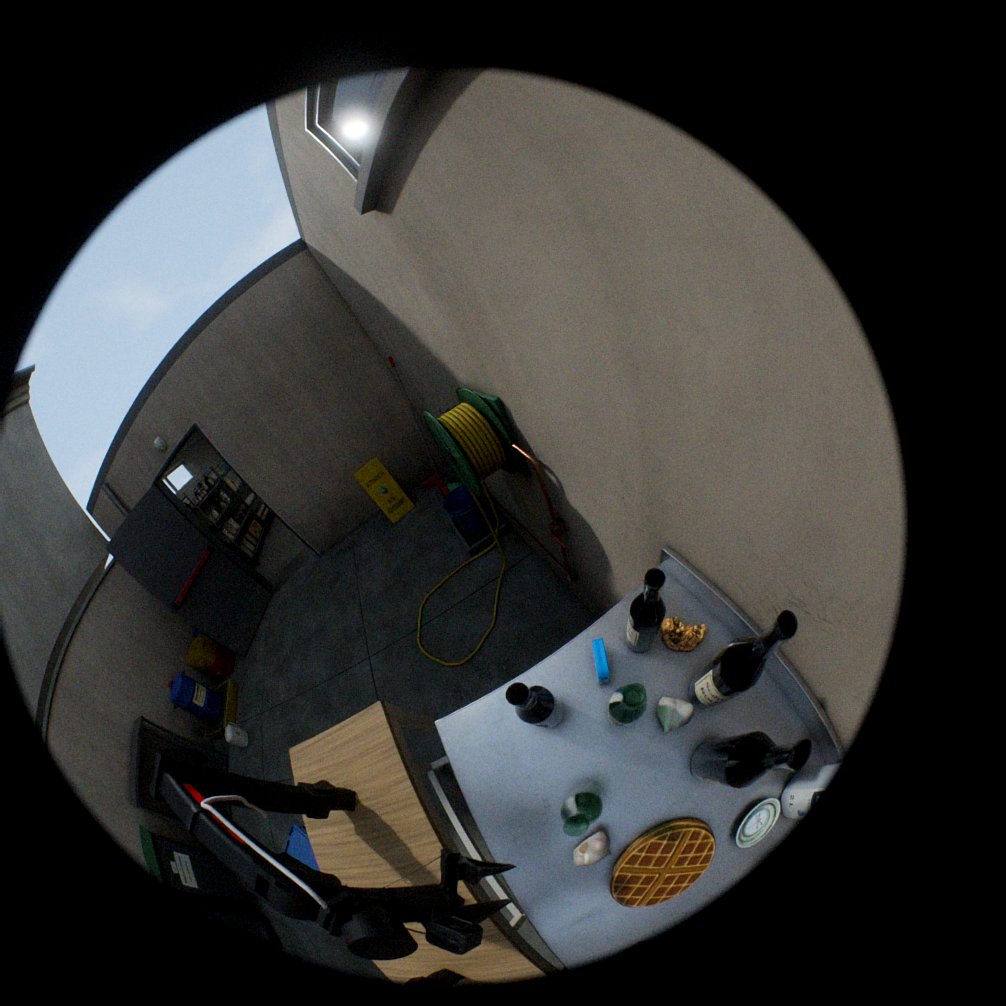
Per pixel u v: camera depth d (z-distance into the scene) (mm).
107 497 1621
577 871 166
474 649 1509
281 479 2550
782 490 157
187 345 1473
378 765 455
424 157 185
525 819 287
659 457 360
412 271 621
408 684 1530
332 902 63
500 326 517
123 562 1461
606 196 114
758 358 116
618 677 399
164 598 1835
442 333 811
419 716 669
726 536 285
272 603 3007
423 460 2997
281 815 1029
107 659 1079
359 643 1937
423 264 544
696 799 161
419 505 2815
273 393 2106
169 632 2155
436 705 1360
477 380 853
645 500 458
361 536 2967
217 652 2418
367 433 2643
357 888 100
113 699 898
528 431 776
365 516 3105
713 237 64
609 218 140
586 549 908
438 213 327
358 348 2180
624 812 220
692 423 259
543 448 758
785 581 180
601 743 333
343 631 2102
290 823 972
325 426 2458
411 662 1633
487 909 99
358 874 243
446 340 827
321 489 2766
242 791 217
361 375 2327
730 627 313
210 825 91
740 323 111
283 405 2202
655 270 156
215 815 106
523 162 127
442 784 933
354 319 2018
